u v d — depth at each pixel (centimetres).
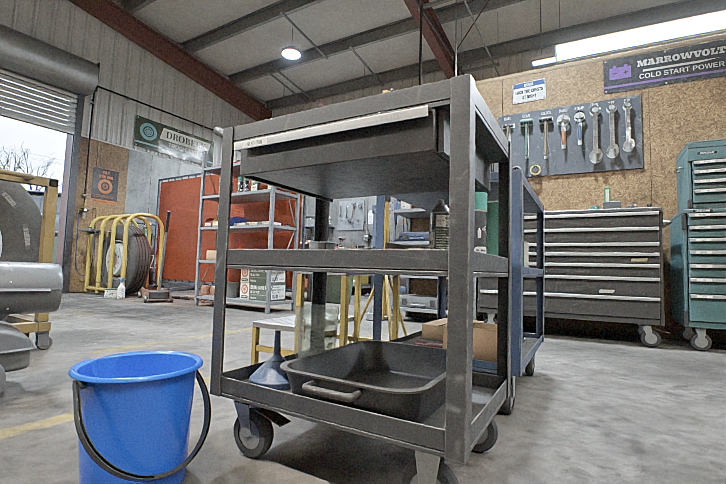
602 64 345.2
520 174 133.9
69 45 580.7
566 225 299.3
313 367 104.8
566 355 239.1
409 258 77.9
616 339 302.8
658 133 321.0
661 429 124.5
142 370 99.3
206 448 104.4
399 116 78.0
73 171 580.2
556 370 201.1
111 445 76.8
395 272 79.2
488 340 146.5
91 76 567.7
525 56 662.8
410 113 76.9
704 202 262.3
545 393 161.7
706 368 209.8
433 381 84.3
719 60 302.7
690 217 263.4
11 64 495.2
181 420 85.9
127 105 660.9
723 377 190.8
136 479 75.6
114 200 640.6
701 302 257.2
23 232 217.5
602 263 285.6
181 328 298.4
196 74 768.3
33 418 118.1
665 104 319.7
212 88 794.3
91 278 609.4
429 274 75.6
